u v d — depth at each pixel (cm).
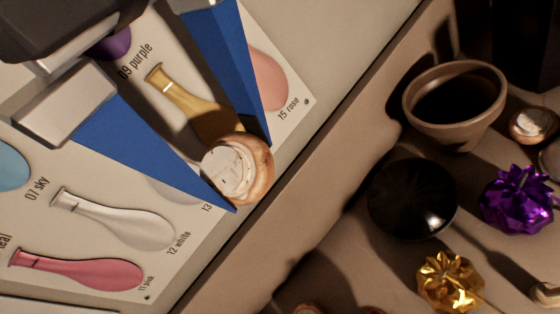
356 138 30.6
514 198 18.6
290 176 27.6
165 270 24.1
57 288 18.5
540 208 17.7
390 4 27.9
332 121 28.3
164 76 17.1
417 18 28.9
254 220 27.2
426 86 29.3
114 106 6.1
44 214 16.1
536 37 21.4
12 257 15.8
